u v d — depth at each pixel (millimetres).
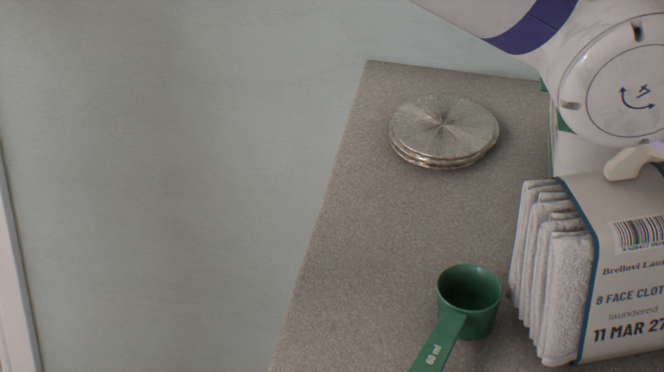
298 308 958
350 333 934
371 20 1244
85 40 1362
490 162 1115
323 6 1250
